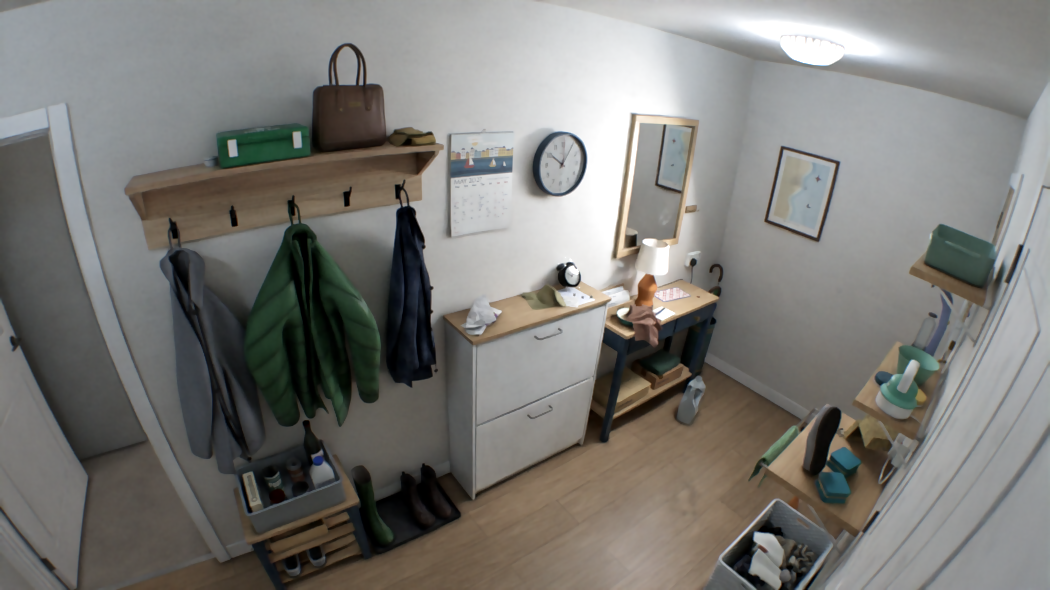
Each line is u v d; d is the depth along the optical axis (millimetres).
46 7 754
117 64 960
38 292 1761
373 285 1804
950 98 1780
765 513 1956
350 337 1604
